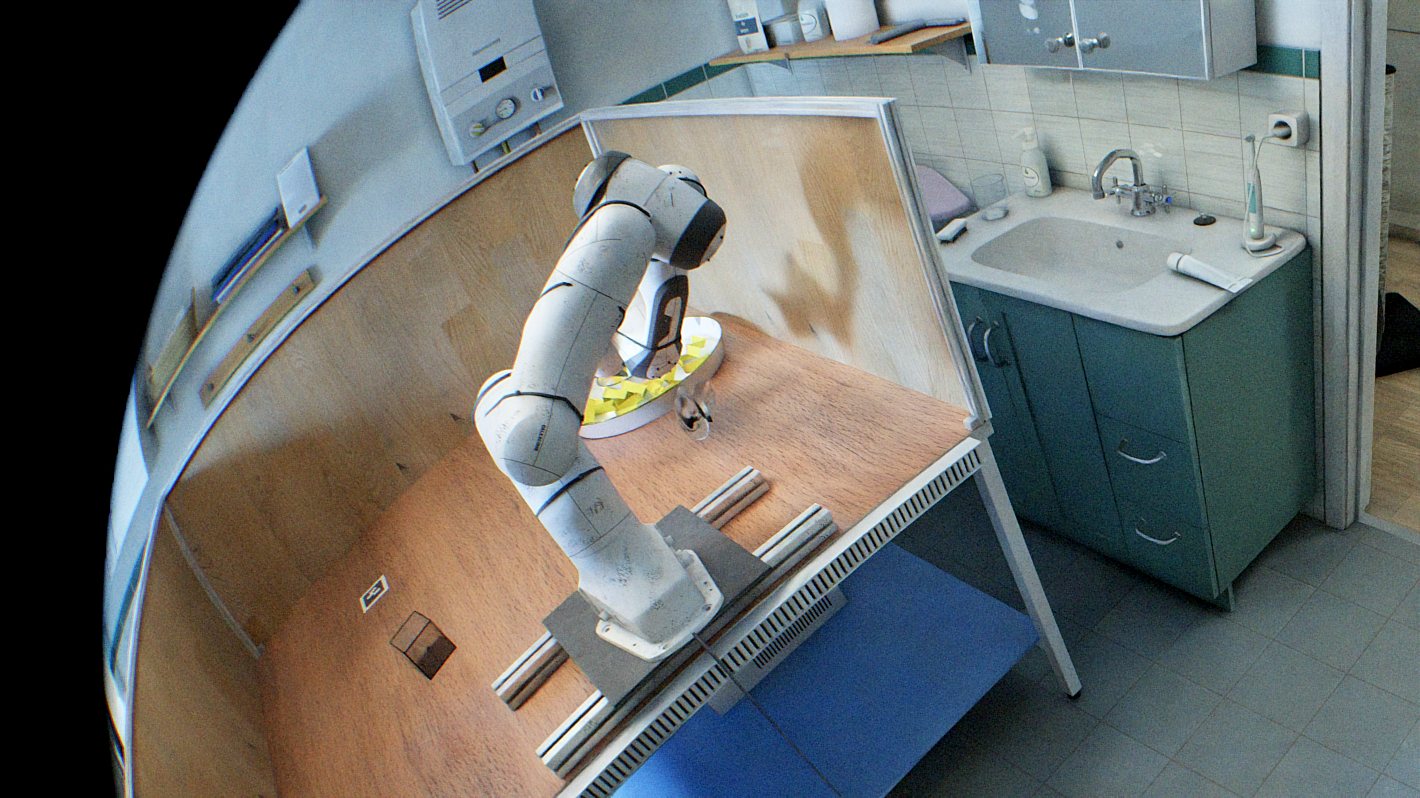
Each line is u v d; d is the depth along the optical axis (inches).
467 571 45.80
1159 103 63.81
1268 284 64.93
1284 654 81.51
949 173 81.60
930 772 72.84
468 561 46.46
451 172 57.32
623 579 37.25
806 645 70.67
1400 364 110.45
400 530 49.28
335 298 38.75
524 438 28.55
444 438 54.71
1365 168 62.14
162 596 21.62
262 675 39.02
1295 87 57.41
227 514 33.79
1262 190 65.88
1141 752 74.57
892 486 49.60
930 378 54.00
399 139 48.58
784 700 66.81
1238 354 65.90
